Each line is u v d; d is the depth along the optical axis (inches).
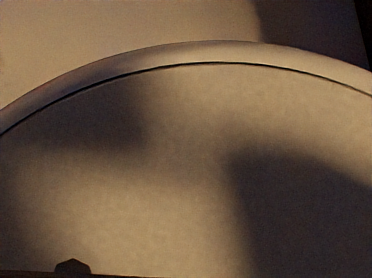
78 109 3.63
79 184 3.63
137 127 3.62
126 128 3.62
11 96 14.79
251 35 14.47
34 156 3.63
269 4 14.43
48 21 14.72
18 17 14.75
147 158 3.62
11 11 14.76
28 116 3.67
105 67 3.63
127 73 3.64
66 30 14.70
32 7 14.73
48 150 3.63
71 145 3.63
